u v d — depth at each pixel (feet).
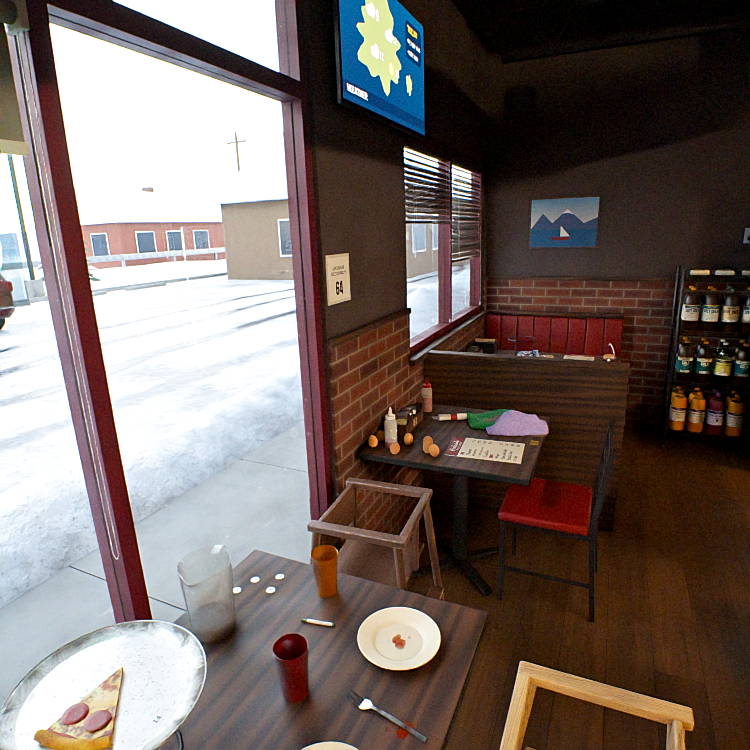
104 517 4.126
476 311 14.781
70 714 2.803
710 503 10.405
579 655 6.837
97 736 2.678
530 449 7.542
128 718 2.815
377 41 6.972
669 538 9.312
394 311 8.932
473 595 8.092
